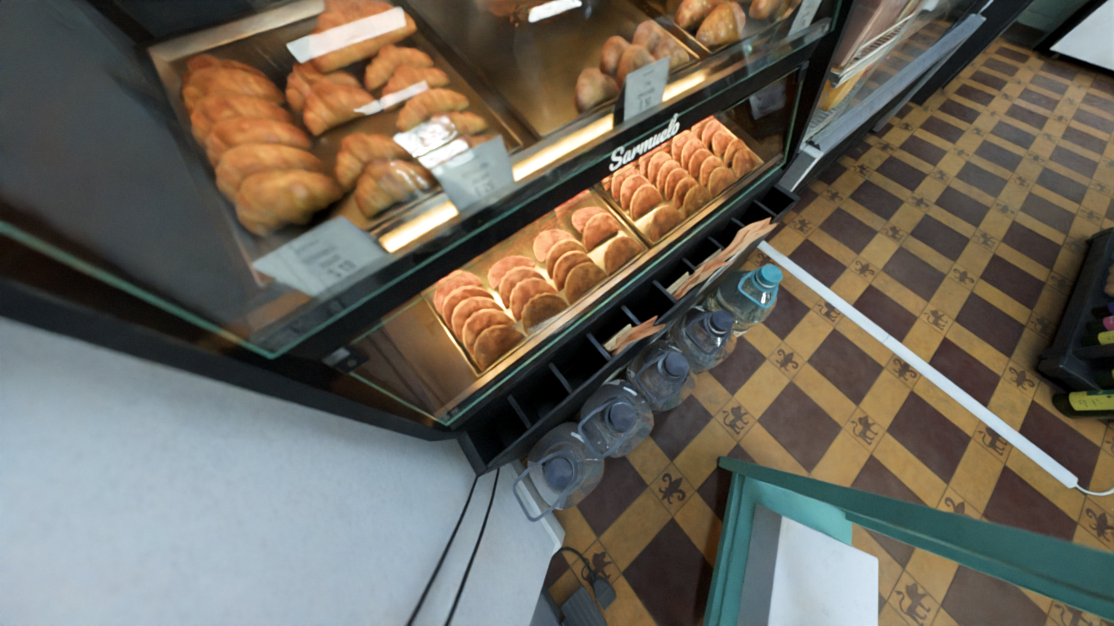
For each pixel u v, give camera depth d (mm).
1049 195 1234
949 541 257
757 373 903
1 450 127
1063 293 1004
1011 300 997
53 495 132
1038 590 327
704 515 738
